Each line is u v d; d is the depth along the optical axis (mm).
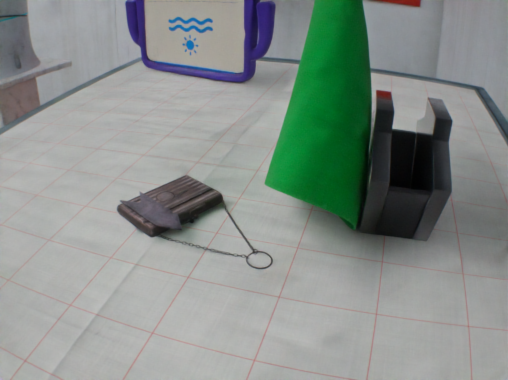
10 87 763
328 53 253
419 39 1824
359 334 227
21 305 233
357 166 267
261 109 537
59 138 460
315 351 218
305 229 315
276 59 798
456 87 687
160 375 200
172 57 684
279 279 268
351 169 263
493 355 206
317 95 255
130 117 513
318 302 250
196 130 475
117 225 314
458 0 1318
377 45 1899
